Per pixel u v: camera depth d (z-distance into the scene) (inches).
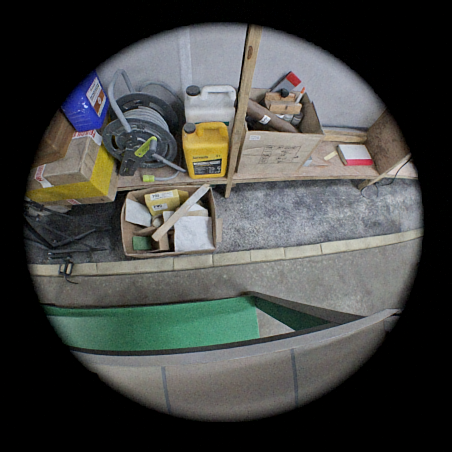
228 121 29.13
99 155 27.16
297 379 5.74
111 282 36.36
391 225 43.98
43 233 37.52
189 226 34.35
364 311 37.24
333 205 44.59
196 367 5.76
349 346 6.17
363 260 41.29
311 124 29.91
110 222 39.62
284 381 5.71
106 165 29.34
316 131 28.71
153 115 26.02
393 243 42.41
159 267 35.51
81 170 23.01
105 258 36.96
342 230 42.48
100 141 26.78
